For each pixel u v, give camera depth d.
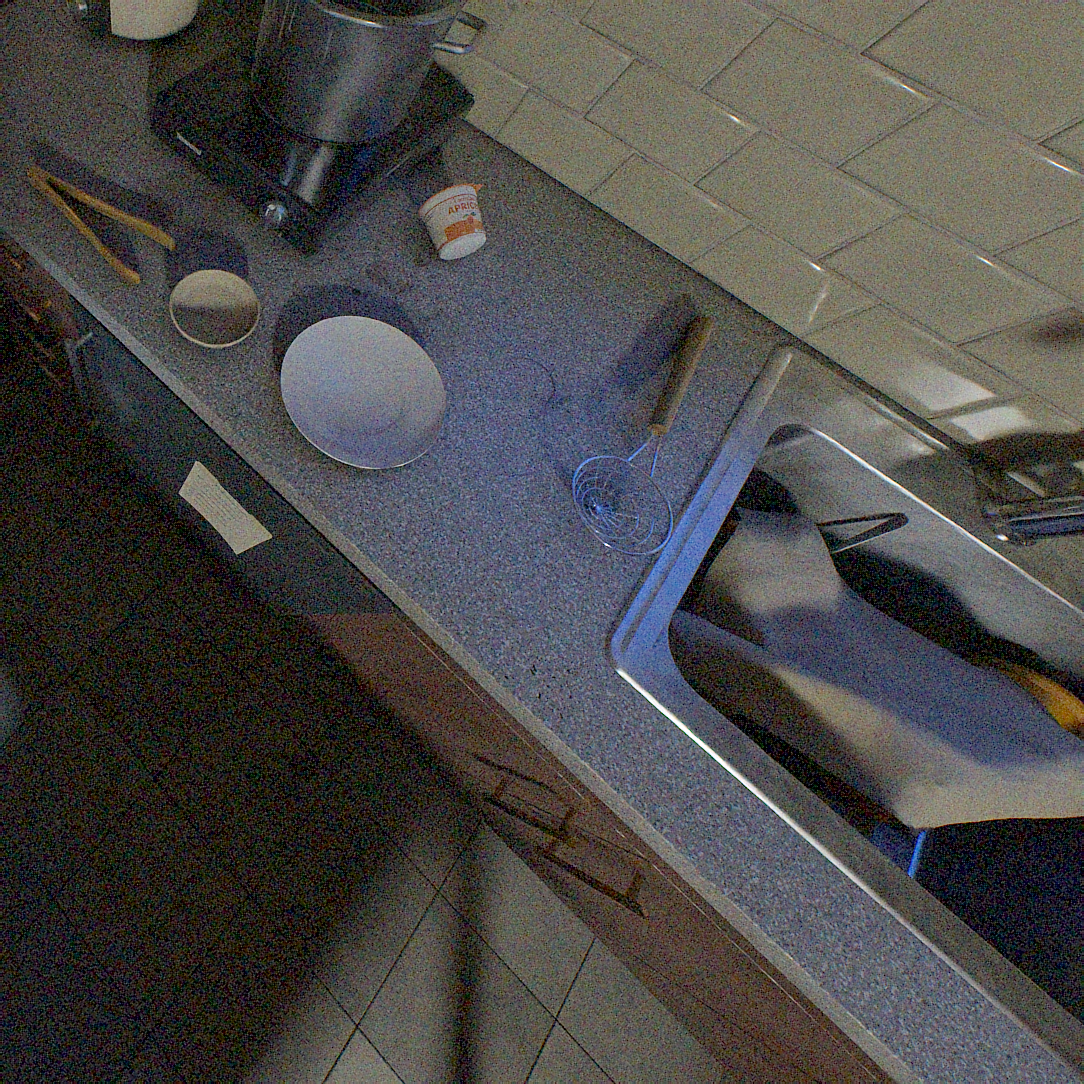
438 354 0.594
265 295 0.610
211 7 0.816
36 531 1.354
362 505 0.519
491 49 0.669
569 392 0.585
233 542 0.854
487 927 1.097
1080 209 0.439
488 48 0.672
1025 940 0.491
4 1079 0.966
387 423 0.550
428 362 0.567
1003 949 0.496
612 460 0.555
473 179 0.706
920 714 0.503
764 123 0.538
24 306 0.870
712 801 0.438
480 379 0.584
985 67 0.429
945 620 0.607
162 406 0.667
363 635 0.812
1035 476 0.561
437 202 0.618
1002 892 0.521
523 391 0.582
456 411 0.567
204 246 0.633
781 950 0.403
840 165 0.520
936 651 0.555
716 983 0.669
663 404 0.555
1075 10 0.388
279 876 1.108
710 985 0.691
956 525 0.549
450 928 1.093
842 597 0.573
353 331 0.581
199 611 1.303
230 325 0.581
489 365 0.592
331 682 1.260
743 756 0.451
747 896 0.414
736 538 0.598
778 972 0.519
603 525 0.527
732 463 0.560
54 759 1.164
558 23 0.605
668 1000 0.897
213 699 1.230
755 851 0.426
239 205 0.661
